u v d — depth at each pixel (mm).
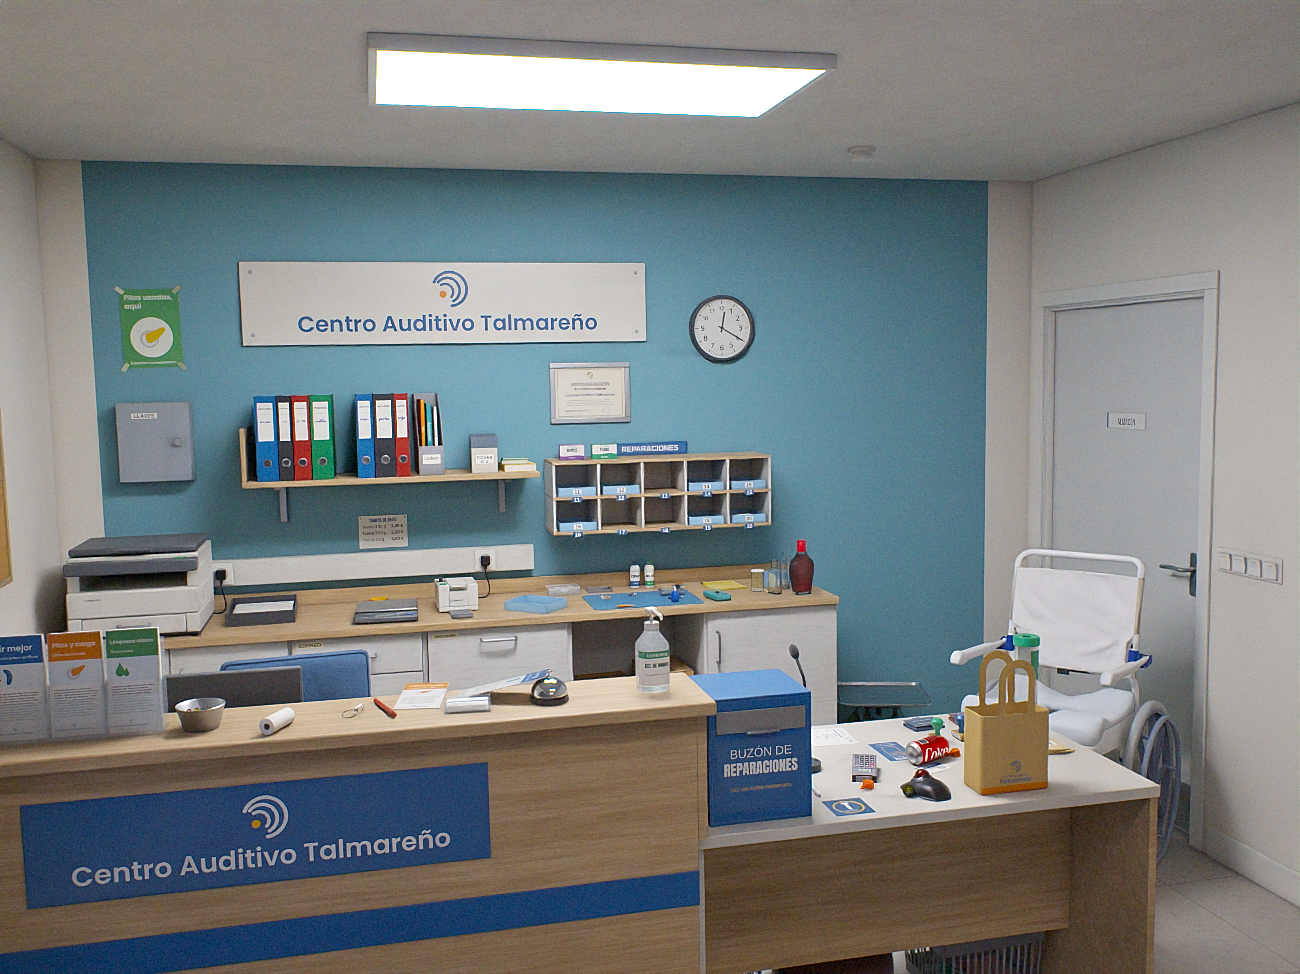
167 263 4392
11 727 2318
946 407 5189
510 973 2523
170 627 4052
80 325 4342
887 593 5204
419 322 4605
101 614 4000
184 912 2352
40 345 4244
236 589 4556
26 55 2913
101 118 3619
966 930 3182
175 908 2347
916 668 5271
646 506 4898
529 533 4805
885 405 5120
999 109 3722
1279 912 3788
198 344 4443
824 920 3080
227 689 2594
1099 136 4189
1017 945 3297
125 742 2308
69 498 4387
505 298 4674
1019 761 2844
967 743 2886
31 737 2328
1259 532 3939
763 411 4992
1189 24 2828
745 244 4907
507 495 4770
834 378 5054
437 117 3690
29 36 2755
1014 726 2831
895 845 3108
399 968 2465
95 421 4384
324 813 2395
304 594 4604
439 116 3677
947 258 5126
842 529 5126
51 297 4311
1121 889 3017
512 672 4333
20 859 2271
